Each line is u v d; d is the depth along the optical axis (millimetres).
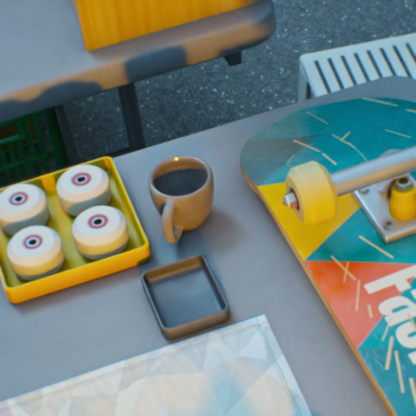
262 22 1470
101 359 1092
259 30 1474
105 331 1116
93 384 1071
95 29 1437
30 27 1506
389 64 2180
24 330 1127
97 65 1433
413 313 1019
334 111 1276
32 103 1432
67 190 1208
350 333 1015
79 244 1165
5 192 1216
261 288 1134
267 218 1200
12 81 1427
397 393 964
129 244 1190
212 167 1263
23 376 1087
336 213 1117
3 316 1143
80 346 1106
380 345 1001
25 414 1054
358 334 1013
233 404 1039
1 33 1504
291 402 1033
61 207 1239
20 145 2285
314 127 1250
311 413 1023
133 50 1445
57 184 1222
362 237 1090
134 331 1112
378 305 1031
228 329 1101
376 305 1032
